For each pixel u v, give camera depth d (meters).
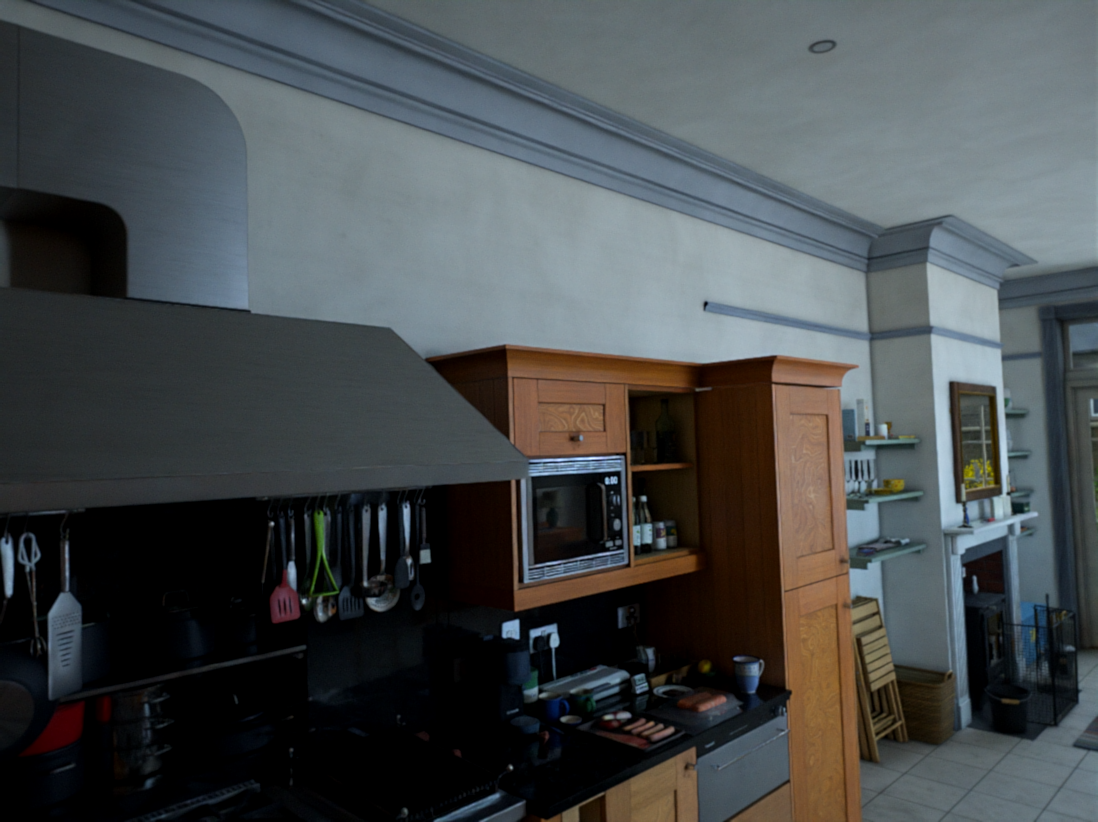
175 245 1.902
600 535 2.799
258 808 2.033
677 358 3.811
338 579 2.375
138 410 1.639
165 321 1.827
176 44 2.196
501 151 3.048
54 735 1.953
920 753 4.632
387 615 2.560
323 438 1.887
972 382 5.658
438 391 2.247
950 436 5.272
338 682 2.423
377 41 2.571
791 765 2.996
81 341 1.662
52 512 1.839
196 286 1.931
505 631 2.901
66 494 1.457
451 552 2.726
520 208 3.122
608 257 3.489
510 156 3.087
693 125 3.363
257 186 2.353
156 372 1.724
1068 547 6.760
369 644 2.507
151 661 2.207
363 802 1.995
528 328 3.115
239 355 1.894
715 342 4.055
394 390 2.141
